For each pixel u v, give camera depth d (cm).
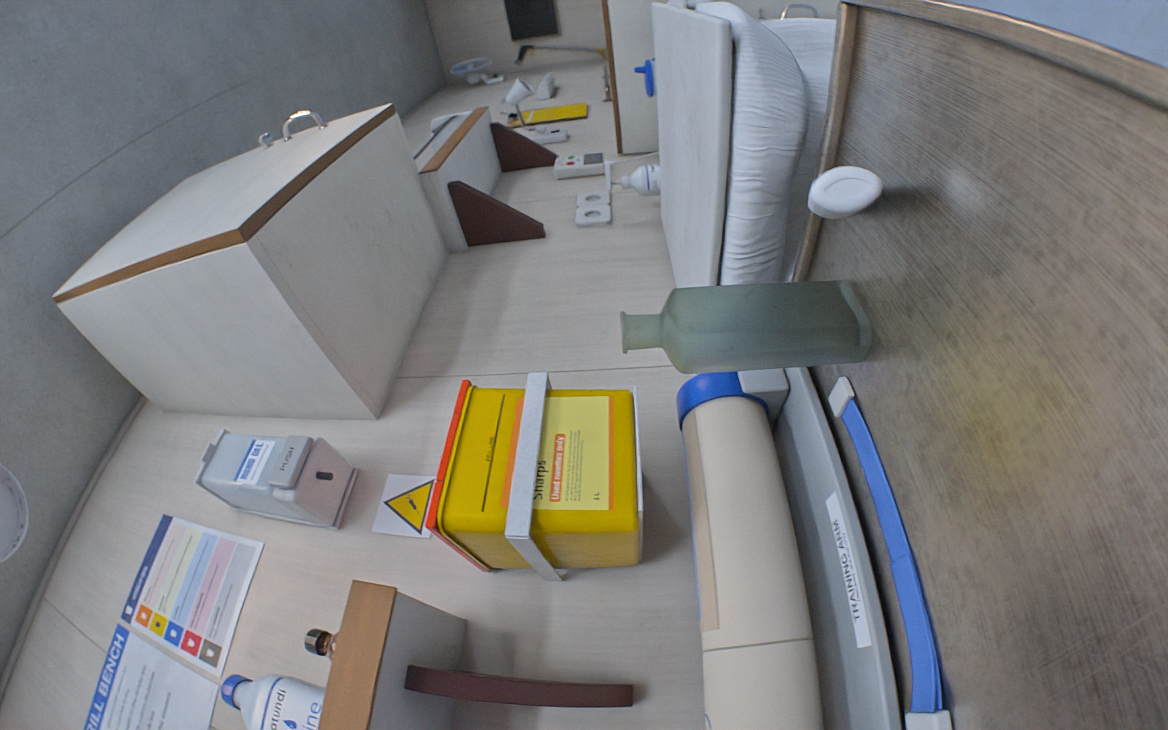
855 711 19.6
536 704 28.9
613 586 42.1
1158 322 5.8
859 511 26.5
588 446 37.2
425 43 243.6
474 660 37.8
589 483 34.6
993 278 13.7
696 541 33.4
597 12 241.4
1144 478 6.0
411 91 229.2
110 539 50.0
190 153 90.9
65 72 47.5
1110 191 7.0
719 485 33.7
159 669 34.5
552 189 112.0
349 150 57.0
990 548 13.1
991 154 12.5
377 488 54.7
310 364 53.8
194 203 53.7
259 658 37.6
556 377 64.7
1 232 40.7
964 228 15.2
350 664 24.7
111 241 58.3
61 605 39.2
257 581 45.3
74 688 29.2
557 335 71.2
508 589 43.3
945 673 13.8
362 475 56.5
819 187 20.5
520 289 81.7
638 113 112.0
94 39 52.0
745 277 39.7
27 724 22.0
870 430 25.7
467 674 29.3
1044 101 8.8
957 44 12.4
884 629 20.1
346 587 44.7
